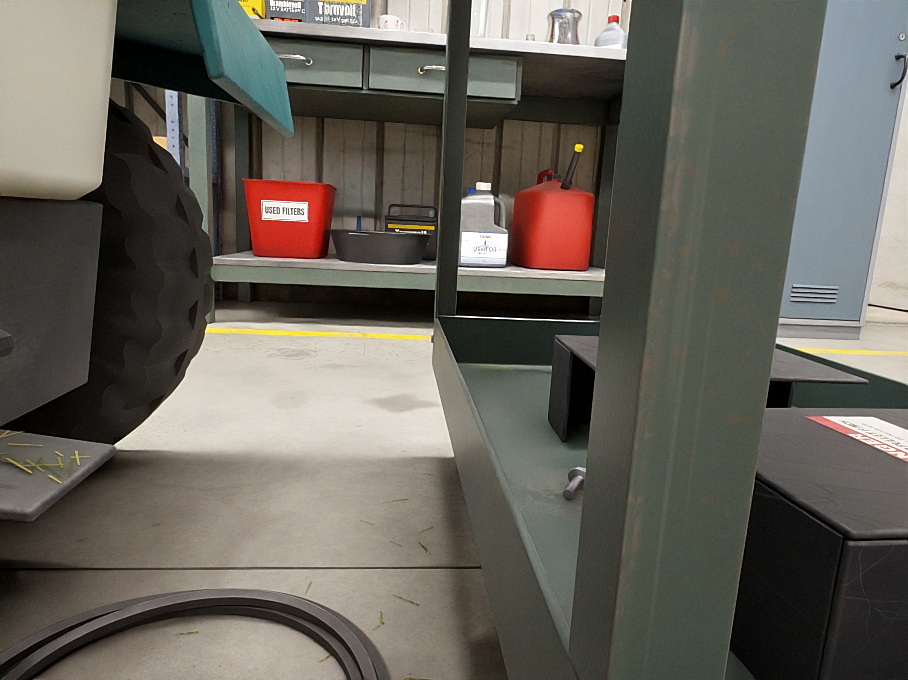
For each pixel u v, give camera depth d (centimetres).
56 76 32.9
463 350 84.0
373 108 198.9
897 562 21.7
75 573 54.6
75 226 47.4
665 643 14.3
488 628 50.0
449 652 47.0
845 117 200.6
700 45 11.8
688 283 12.7
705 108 12.0
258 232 191.8
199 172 174.4
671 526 13.8
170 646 46.0
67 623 45.3
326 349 154.7
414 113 204.0
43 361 46.1
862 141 202.7
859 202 206.6
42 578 53.6
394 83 174.9
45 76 31.9
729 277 12.8
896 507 23.4
